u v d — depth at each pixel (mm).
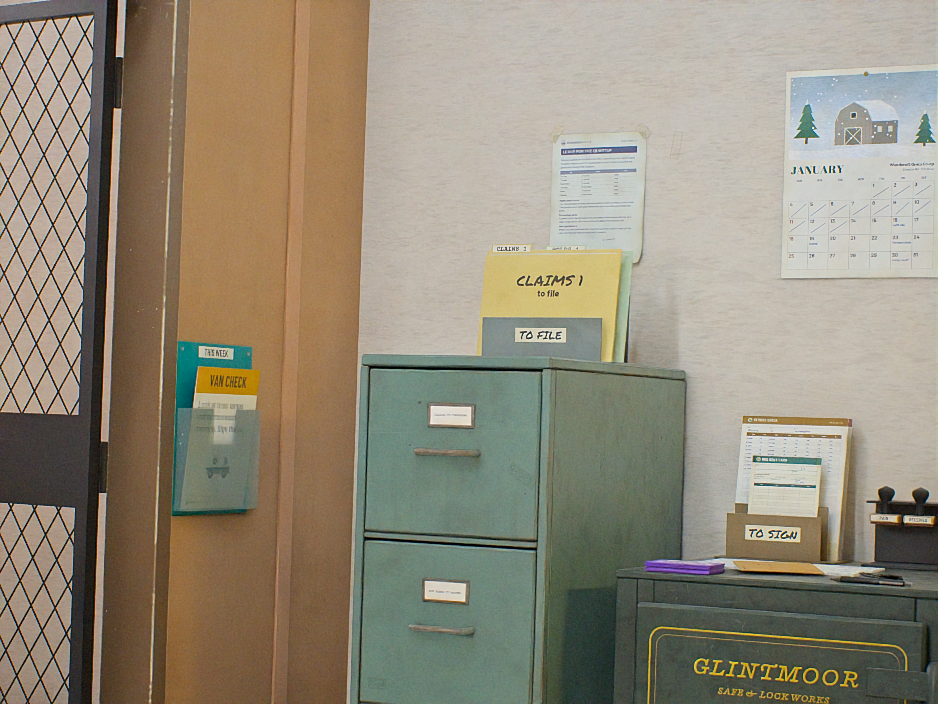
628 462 3782
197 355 3890
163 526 3783
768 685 3294
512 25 4302
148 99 3819
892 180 3891
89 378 3802
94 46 3836
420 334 4373
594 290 3882
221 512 3969
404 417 3601
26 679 4842
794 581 3312
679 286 4093
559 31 4249
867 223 3910
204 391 3861
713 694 3338
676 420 4001
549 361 3472
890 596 3234
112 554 3808
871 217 3907
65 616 4795
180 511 3845
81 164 4836
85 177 4828
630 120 4162
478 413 3531
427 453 3532
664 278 4110
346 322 4399
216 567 3962
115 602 3800
